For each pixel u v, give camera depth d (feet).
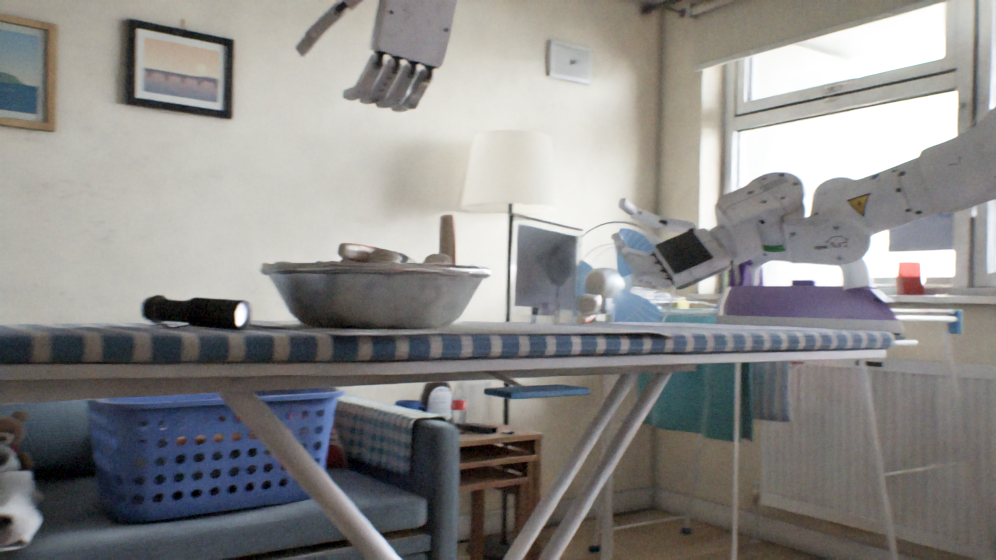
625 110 12.888
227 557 6.354
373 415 8.196
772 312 4.536
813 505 10.592
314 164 10.019
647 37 13.160
